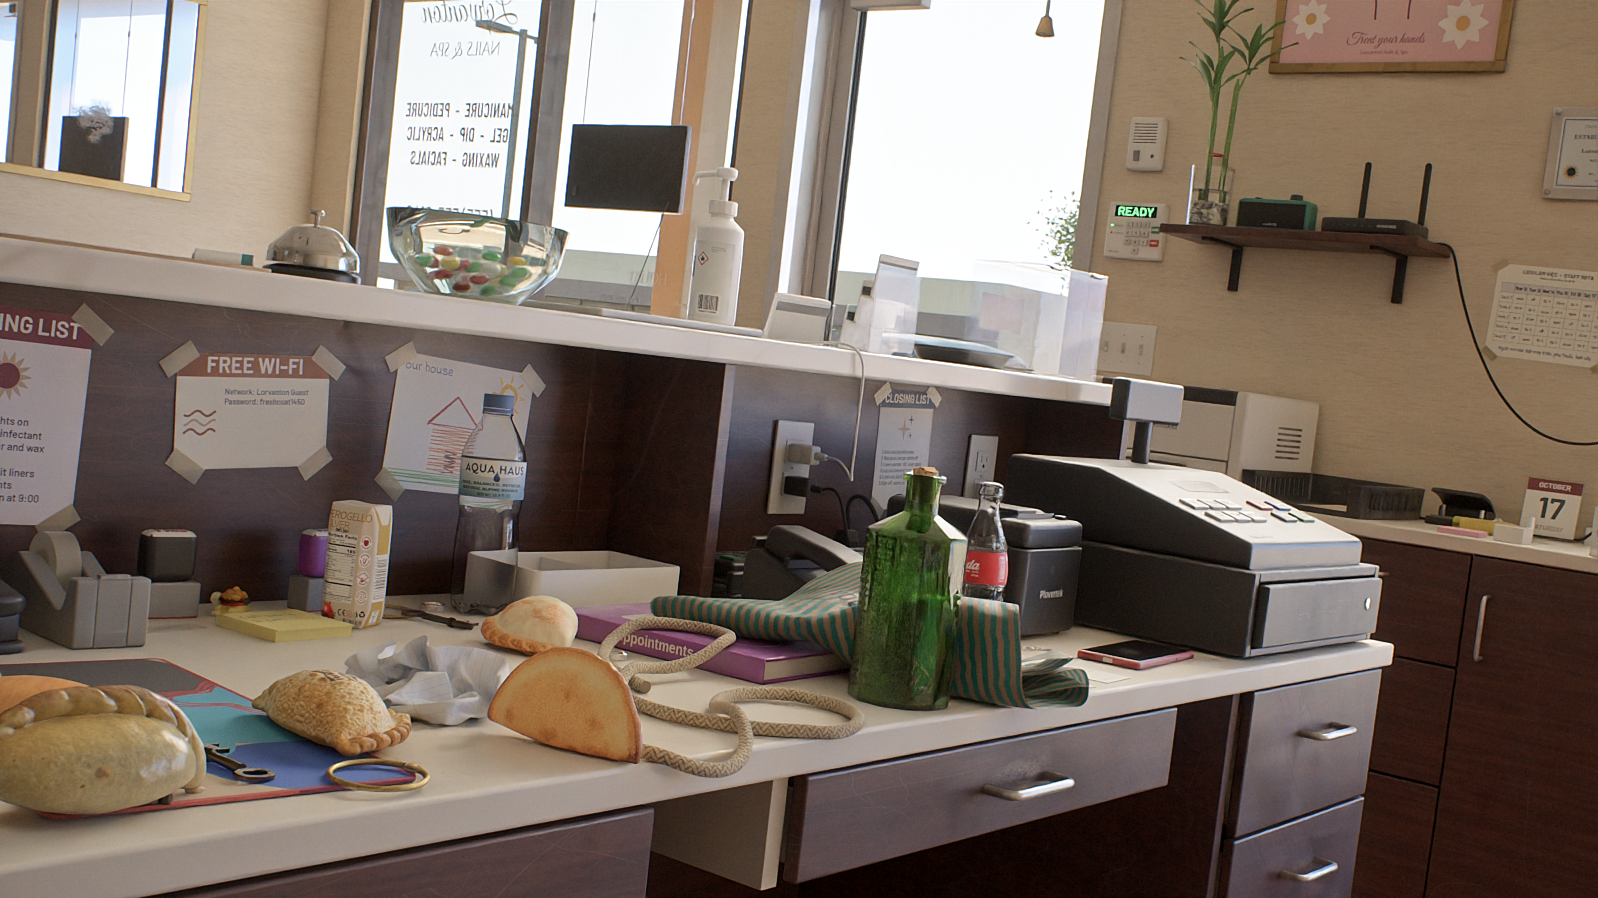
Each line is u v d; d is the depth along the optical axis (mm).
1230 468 3404
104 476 1419
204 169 5562
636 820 1122
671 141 4882
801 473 2139
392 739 1048
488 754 1097
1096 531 2046
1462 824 3106
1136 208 3965
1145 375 3970
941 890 2120
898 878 2160
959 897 2104
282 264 1503
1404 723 3177
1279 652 1987
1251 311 3819
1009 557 1854
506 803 1028
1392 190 3633
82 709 867
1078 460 2149
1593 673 2977
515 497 1613
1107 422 2472
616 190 5010
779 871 2220
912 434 2325
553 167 5324
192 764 898
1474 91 3533
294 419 1554
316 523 1589
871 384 2238
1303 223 3607
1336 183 3707
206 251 1473
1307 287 3742
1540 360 3446
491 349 1726
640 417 1867
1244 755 1911
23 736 838
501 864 1032
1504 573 3069
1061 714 1554
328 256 1501
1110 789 1659
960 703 1464
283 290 1333
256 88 5671
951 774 1427
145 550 1399
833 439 2190
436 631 1504
